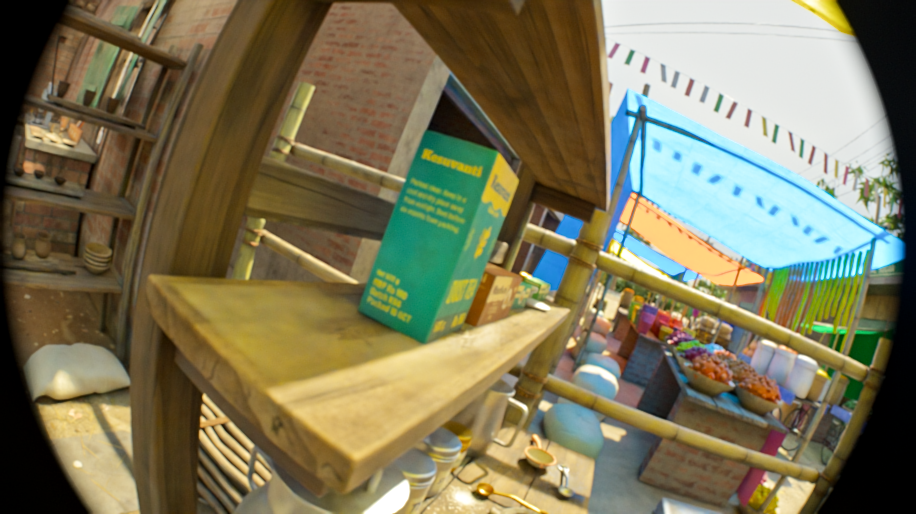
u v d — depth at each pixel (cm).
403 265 34.9
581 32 27.5
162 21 178.9
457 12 31.8
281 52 26.1
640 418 107.7
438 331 36.1
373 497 25.9
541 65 36.6
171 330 20.3
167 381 25.5
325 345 25.5
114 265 163.3
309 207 36.5
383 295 35.3
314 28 27.8
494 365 35.4
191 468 29.3
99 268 135.3
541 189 105.5
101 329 158.0
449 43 39.4
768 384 214.3
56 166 161.4
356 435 16.7
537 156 76.0
